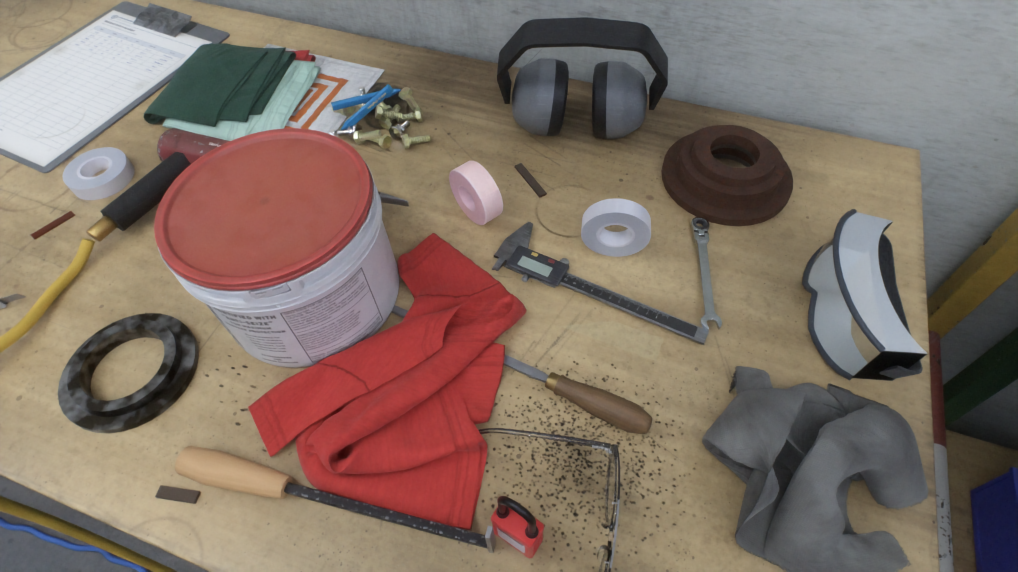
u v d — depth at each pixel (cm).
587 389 53.8
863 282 54.3
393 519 47.8
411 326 57.7
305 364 57.2
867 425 45.7
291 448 53.2
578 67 87.3
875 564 46.1
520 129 77.9
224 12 96.2
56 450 53.6
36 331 61.0
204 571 124.8
